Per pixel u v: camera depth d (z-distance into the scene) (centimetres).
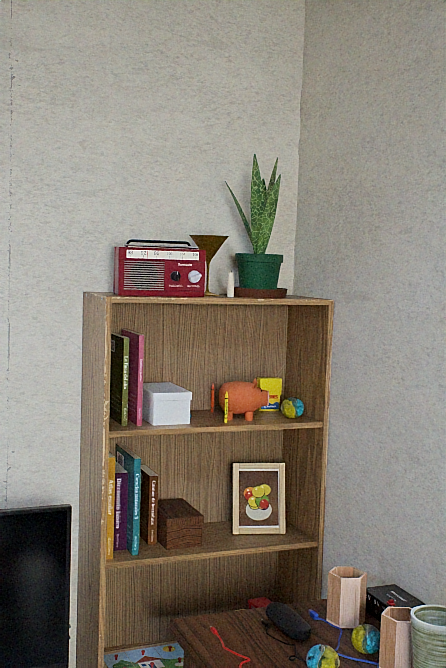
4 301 240.9
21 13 235.2
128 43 246.7
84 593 247.3
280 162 267.9
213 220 261.6
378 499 228.2
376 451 229.0
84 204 246.5
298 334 266.2
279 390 266.7
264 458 275.0
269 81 263.9
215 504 270.2
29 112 238.4
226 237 247.3
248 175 264.4
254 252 251.9
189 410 241.5
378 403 228.0
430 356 206.6
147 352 257.0
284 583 276.1
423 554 209.7
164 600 266.9
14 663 218.5
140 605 264.1
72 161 244.1
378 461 228.1
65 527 220.0
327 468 253.8
